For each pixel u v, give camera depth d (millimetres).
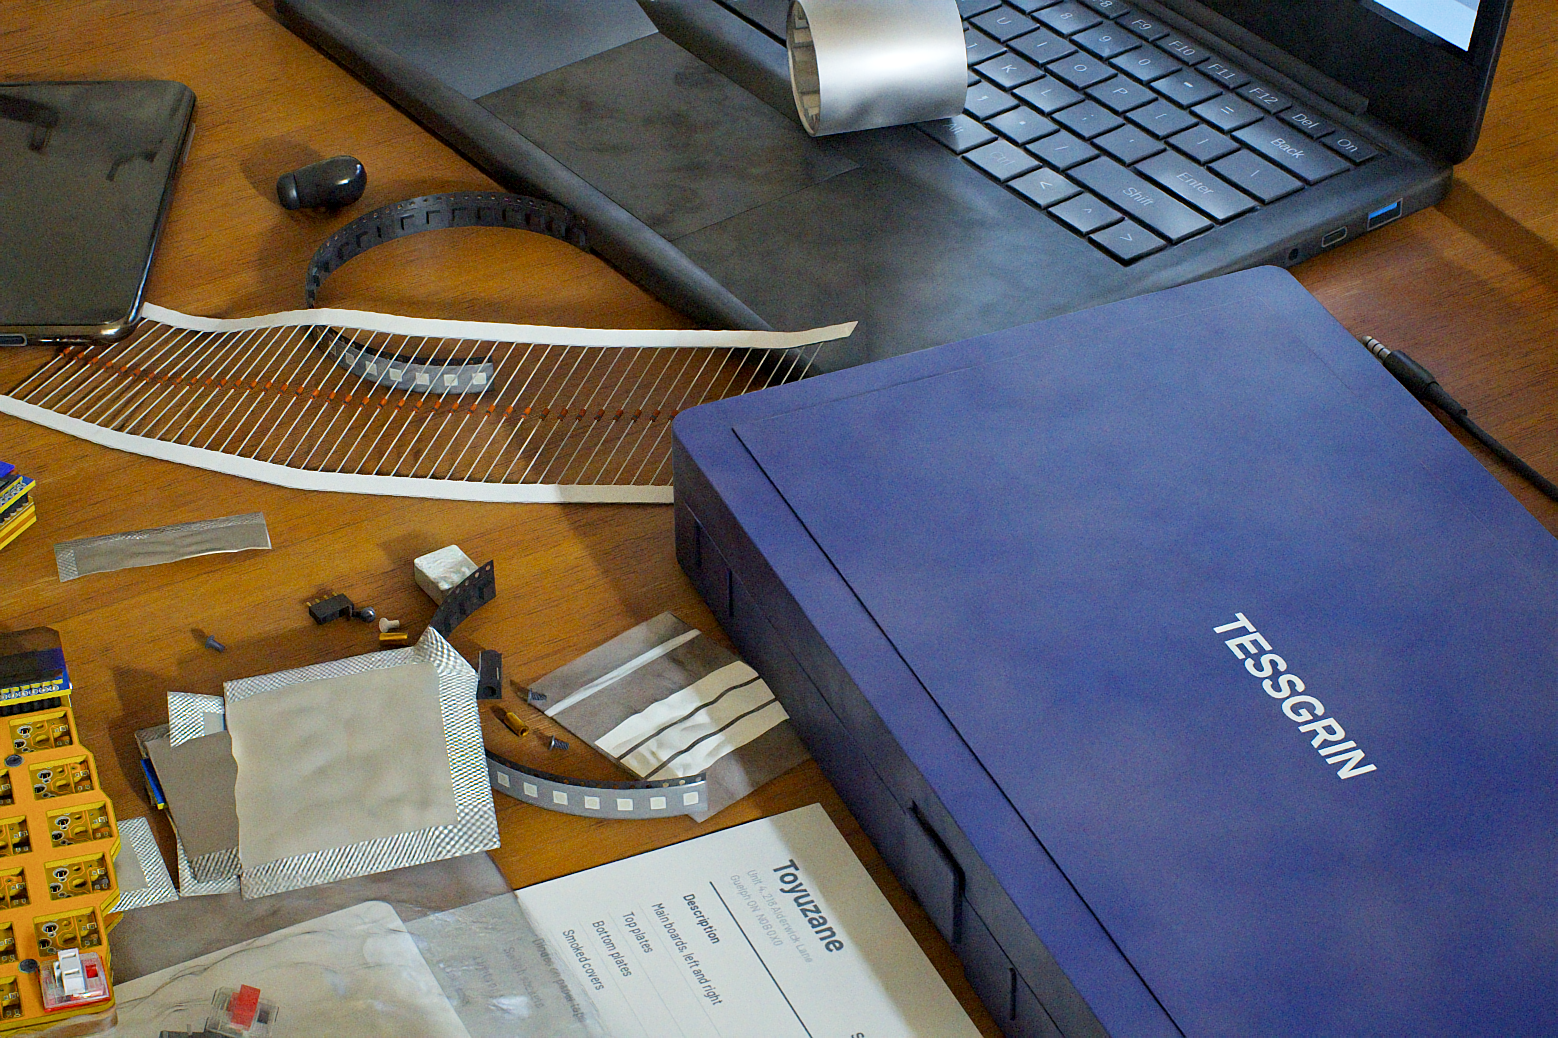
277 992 920
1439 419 1102
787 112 1220
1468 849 889
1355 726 925
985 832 898
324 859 950
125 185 1200
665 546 1060
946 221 1167
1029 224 1165
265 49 1284
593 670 1017
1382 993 851
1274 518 992
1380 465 1010
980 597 968
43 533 1070
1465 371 1122
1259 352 1053
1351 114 1214
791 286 1140
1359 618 959
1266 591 968
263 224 1197
